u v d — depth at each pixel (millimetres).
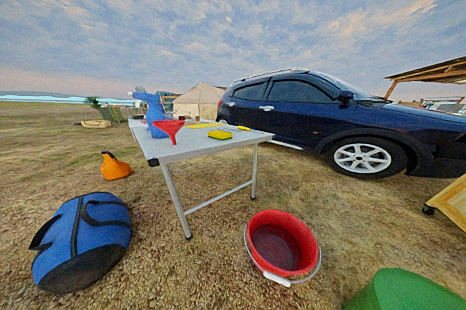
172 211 886
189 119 1252
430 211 901
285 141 1868
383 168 1187
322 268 595
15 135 2625
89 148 2025
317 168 1584
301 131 1640
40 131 3021
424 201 1060
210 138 590
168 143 496
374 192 1156
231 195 1046
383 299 317
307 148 1651
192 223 801
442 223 856
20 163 1485
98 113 8099
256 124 2194
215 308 469
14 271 553
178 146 465
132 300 482
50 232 575
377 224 833
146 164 1553
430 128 956
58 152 1832
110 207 736
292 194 1096
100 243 546
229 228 776
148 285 523
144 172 1373
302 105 1533
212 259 617
